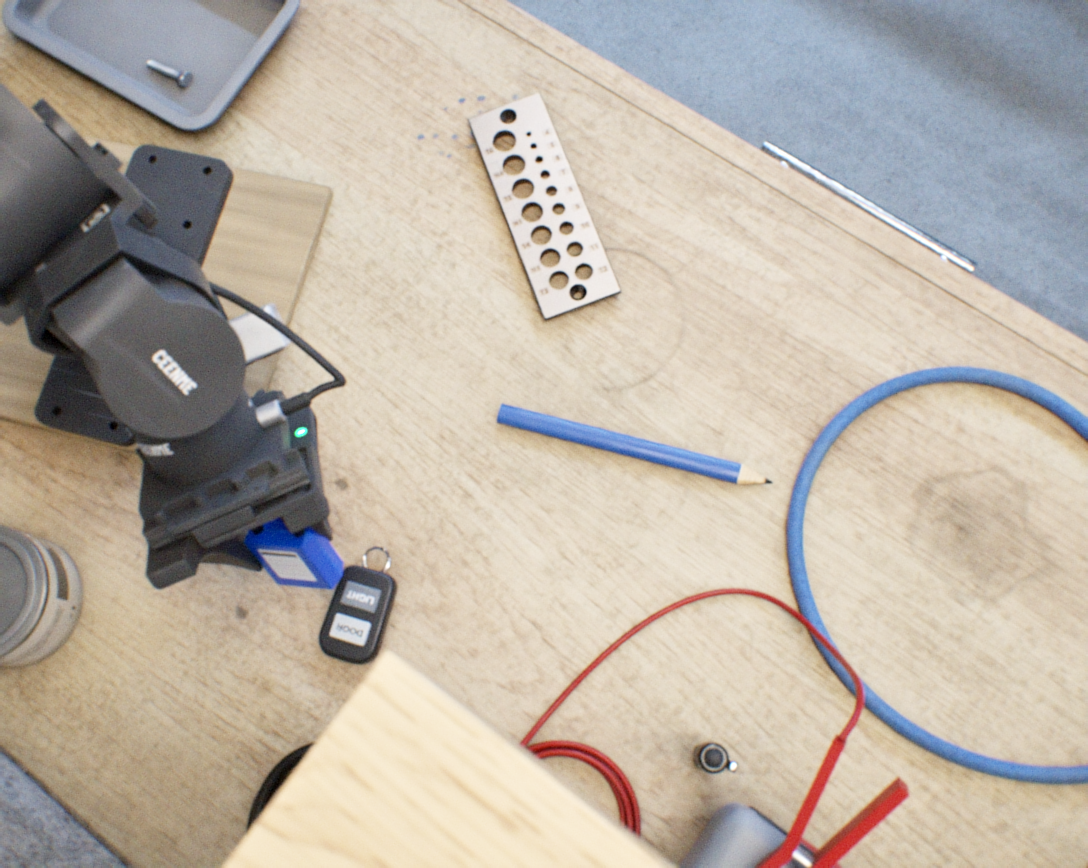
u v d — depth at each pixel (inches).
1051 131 67.13
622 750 26.83
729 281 29.52
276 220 30.96
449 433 29.29
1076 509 27.10
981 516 27.30
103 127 32.79
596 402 29.08
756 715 26.70
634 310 29.60
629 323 29.52
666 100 31.11
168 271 19.03
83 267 18.40
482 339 29.85
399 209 31.09
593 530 28.24
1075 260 64.98
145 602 29.02
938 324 28.62
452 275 30.41
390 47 32.43
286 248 30.71
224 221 31.13
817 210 29.82
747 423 28.51
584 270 30.04
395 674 9.81
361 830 9.51
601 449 28.64
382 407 29.67
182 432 19.00
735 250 29.72
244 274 30.65
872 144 68.16
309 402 23.08
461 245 30.61
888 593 27.08
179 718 28.17
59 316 18.16
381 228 31.00
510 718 27.29
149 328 18.21
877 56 69.60
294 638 28.37
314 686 28.00
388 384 29.82
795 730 26.52
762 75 70.12
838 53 69.94
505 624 27.88
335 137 31.88
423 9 32.63
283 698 28.01
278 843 9.56
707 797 26.35
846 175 67.83
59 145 19.14
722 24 71.33
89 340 17.87
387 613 27.89
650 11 72.12
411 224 30.93
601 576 27.93
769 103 69.59
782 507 27.88
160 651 28.65
